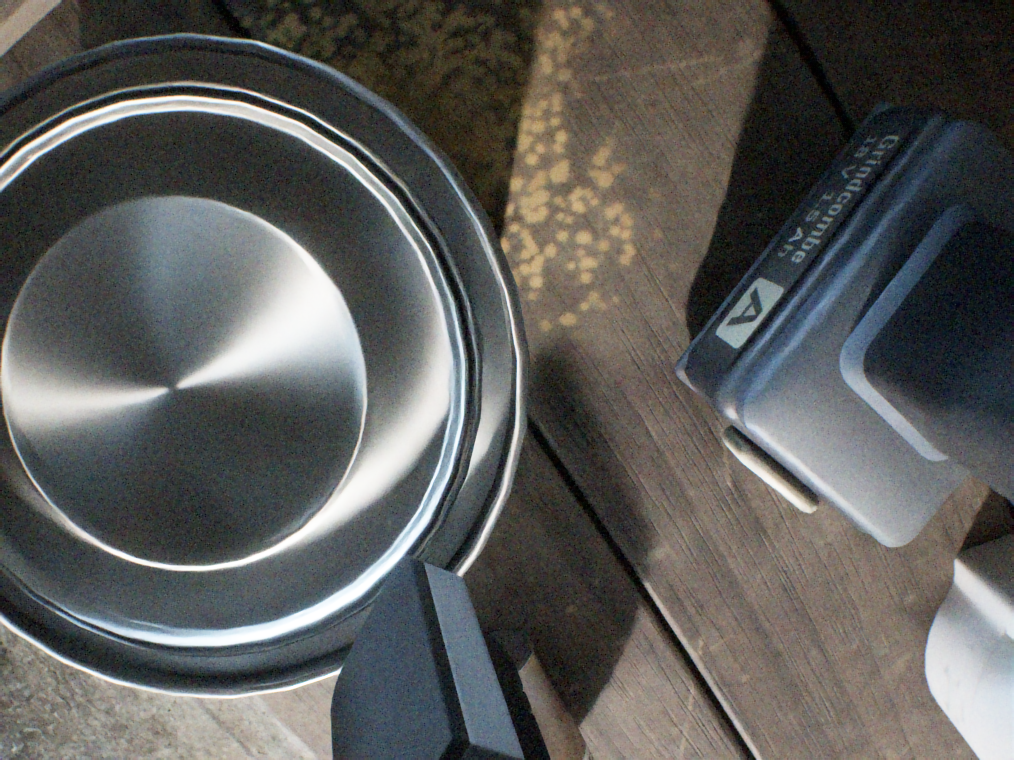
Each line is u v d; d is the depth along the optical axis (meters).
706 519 0.287
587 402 0.270
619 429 0.274
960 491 0.285
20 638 1.219
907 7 0.217
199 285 0.146
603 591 0.297
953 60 0.224
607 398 0.270
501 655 0.097
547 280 0.254
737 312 0.238
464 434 0.156
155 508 0.163
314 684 0.309
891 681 0.317
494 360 0.151
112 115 0.131
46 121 0.129
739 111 0.233
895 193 0.195
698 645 0.307
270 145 0.137
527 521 0.286
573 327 0.260
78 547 0.166
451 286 0.145
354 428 0.157
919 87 0.228
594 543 0.289
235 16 0.220
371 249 0.145
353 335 0.150
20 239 0.141
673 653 0.308
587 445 0.276
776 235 0.242
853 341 0.202
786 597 0.300
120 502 0.162
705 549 0.291
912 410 0.183
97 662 0.171
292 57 0.125
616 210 0.245
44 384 0.152
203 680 0.175
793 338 0.207
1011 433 0.146
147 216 0.140
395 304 0.149
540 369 0.265
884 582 0.299
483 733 0.071
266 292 0.147
